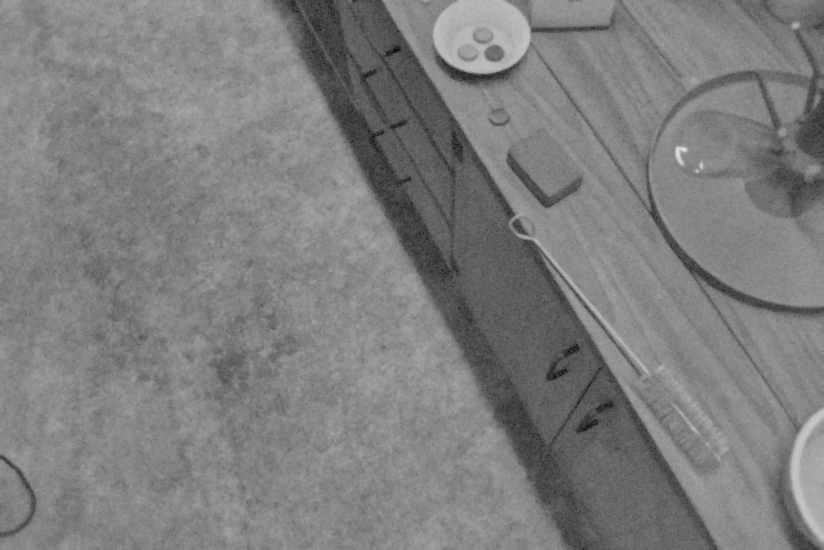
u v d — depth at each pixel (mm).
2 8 2371
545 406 1490
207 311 1939
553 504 1721
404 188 2052
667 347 973
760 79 910
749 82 1114
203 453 1799
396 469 1767
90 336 1926
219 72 2229
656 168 1065
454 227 1551
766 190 1018
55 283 1988
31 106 2214
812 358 959
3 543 1735
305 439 1802
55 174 2118
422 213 1795
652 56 1150
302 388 1851
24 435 1833
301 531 1722
